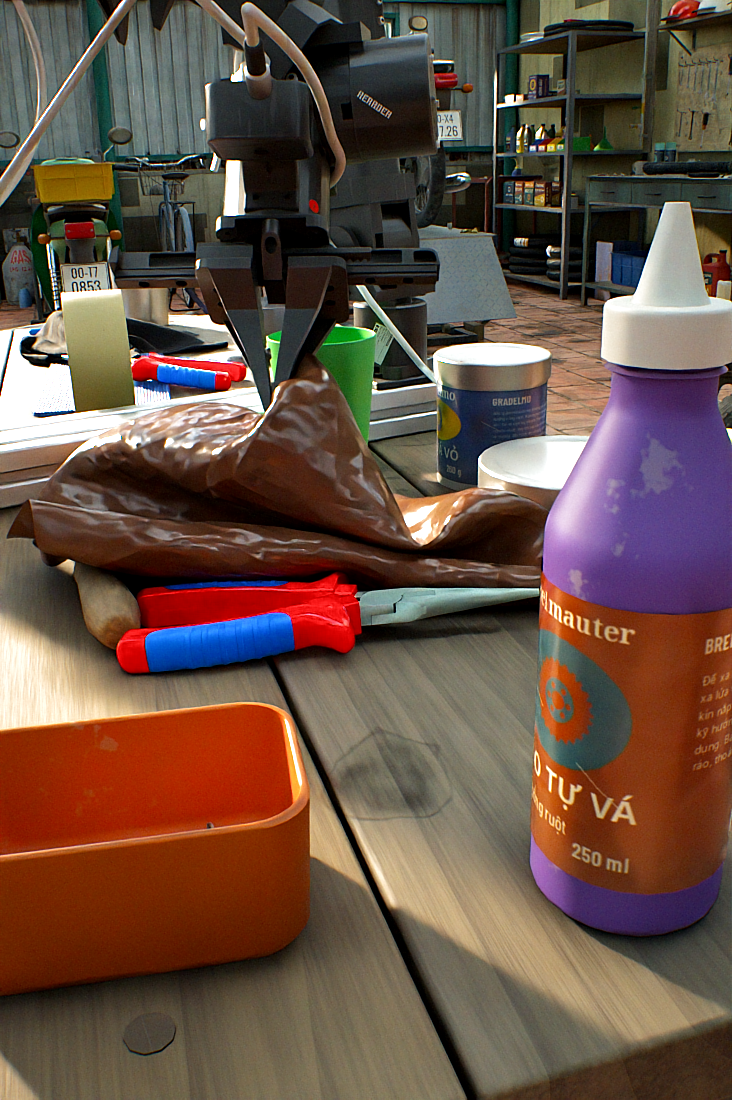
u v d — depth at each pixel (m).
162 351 1.219
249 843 0.264
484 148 8.756
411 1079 0.246
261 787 0.332
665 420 0.246
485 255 5.022
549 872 0.296
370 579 0.491
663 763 0.263
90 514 0.477
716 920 0.294
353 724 0.404
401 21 8.263
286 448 0.476
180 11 7.785
